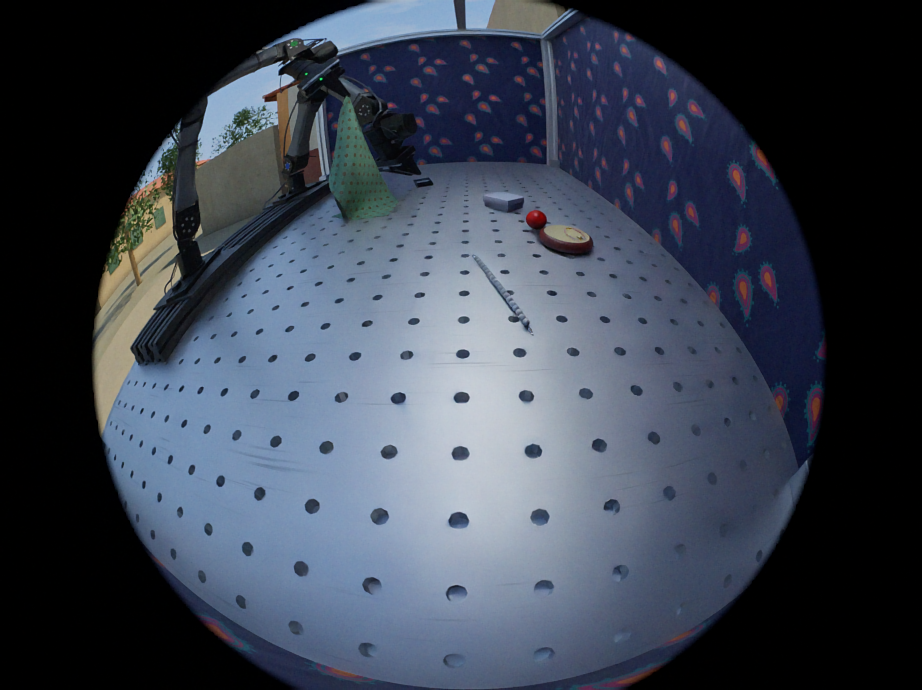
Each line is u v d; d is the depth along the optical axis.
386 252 0.469
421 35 0.665
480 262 0.409
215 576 0.126
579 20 0.349
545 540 0.168
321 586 0.144
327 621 0.125
